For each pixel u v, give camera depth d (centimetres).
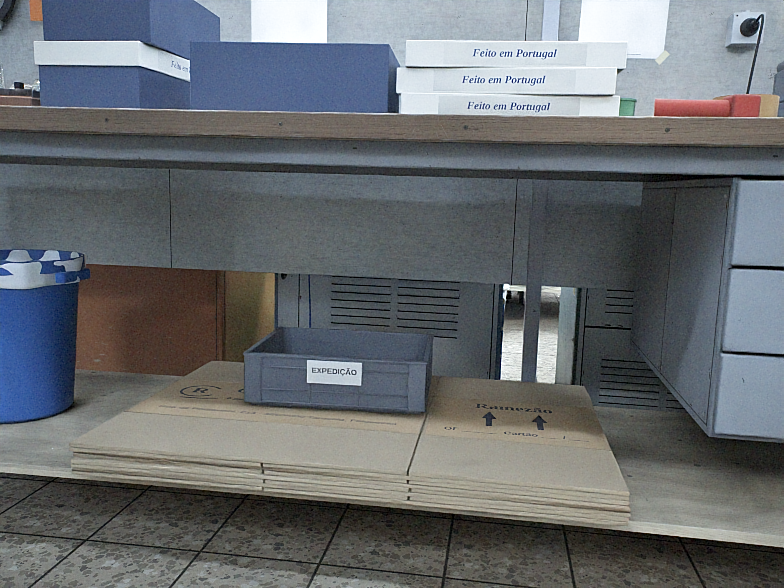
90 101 123.3
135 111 111.4
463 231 190.8
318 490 123.2
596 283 187.6
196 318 223.6
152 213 203.4
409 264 194.3
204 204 200.7
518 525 159.9
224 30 192.8
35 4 198.0
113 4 120.3
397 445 132.2
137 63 120.1
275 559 142.3
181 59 133.5
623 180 172.9
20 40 201.8
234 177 198.2
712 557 149.0
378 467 121.6
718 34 174.8
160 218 203.2
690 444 155.4
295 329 178.9
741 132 98.8
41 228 209.2
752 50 174.2
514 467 123.5
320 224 196.5
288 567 139.5
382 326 207.4
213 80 116.8
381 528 156.4
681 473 139.0
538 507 117.9
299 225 197.4
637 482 133.8
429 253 193.1
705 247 116.8
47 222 208.6
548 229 187.4
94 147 117.5
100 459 129.5
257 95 116.5
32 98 125.9
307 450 128.4
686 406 123.5
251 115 108.7
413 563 142.3
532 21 180.7
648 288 158.8
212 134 110.1
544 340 361.5
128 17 120.4
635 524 118.1
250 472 125.1
